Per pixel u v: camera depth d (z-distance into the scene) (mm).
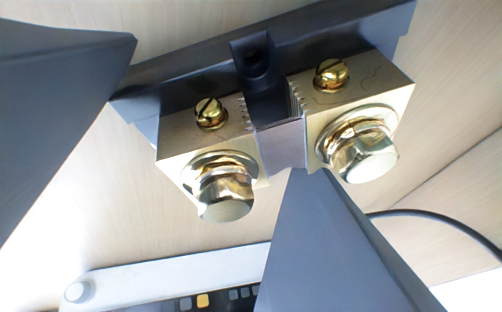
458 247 170
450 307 194
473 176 162
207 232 195
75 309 194
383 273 50
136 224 162
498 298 166
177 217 165
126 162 113
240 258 226
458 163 171
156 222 165
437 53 96
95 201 133
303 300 64
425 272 193
